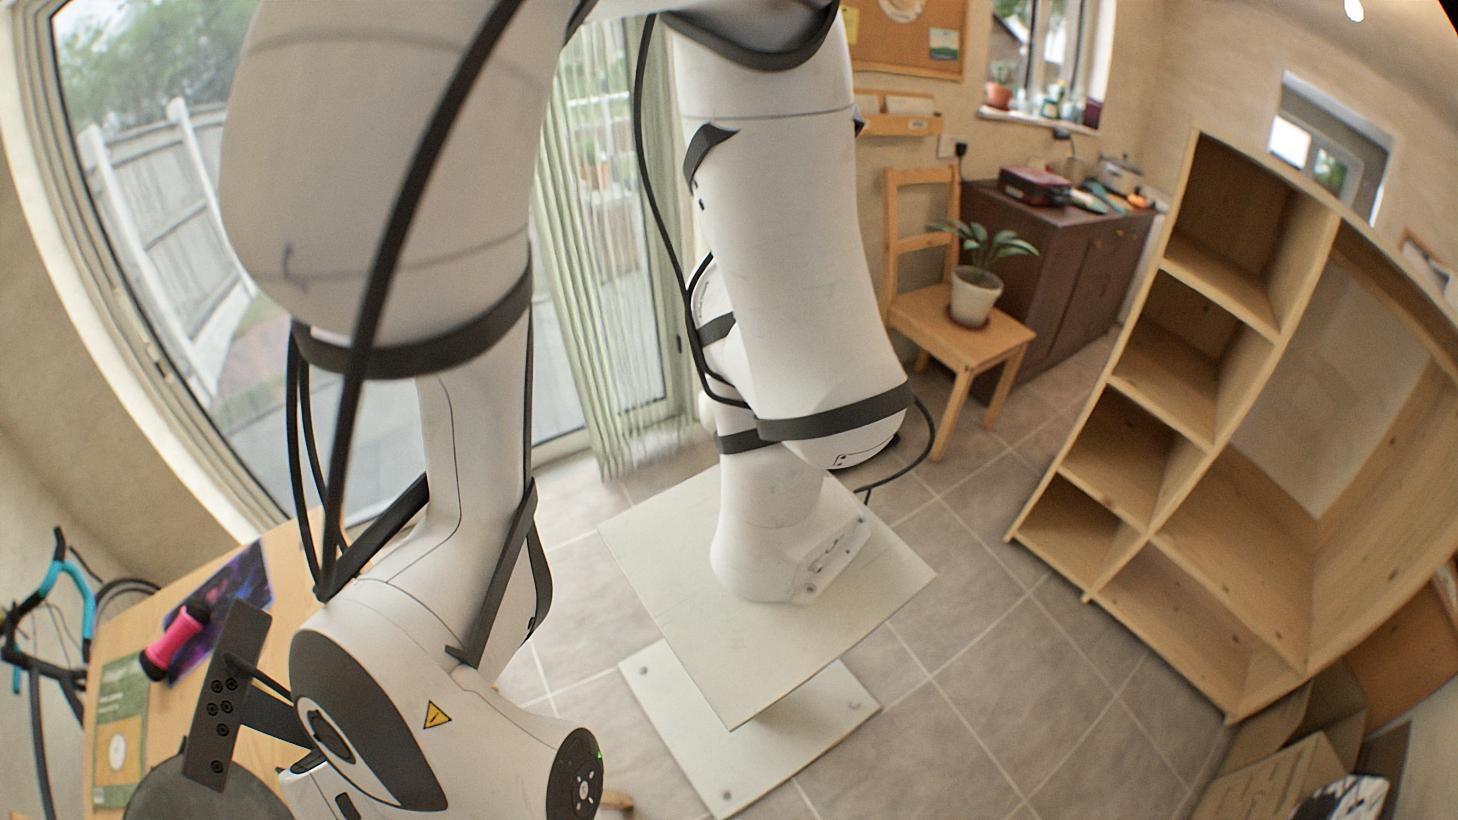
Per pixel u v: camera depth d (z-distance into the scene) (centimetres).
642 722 106.9
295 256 9.2
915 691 106.5
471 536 25.3
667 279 145.6
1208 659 85.0
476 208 11.8
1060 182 126.9
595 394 148.6
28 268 30.6
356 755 15.1
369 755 14.9
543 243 105.2
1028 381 189.8
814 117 22.7
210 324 224.2
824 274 28.9
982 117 133.0
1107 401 124.6
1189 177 74.7
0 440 34.7
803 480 45.4
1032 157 145.2
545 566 28.8
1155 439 111.2
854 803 88.6
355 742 14.7
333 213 8.8
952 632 116.6
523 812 17.3
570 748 20.5
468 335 14.5
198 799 25.2
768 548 52.7
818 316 29.6
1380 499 38.9
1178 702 84.3
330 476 10.5
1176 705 83.9
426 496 27.3
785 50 19.7
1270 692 59.0
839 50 20.9
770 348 31.5
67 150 30.0
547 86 12.3
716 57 20.6
